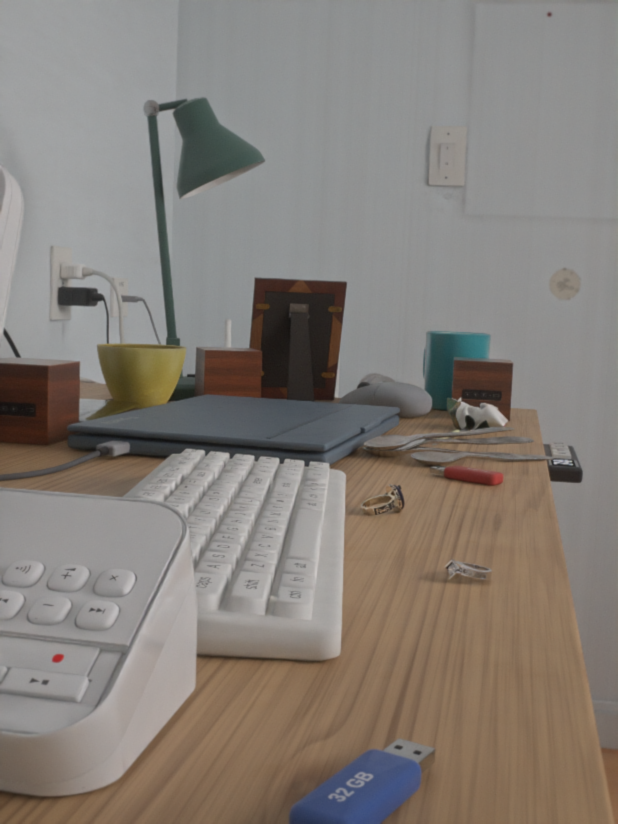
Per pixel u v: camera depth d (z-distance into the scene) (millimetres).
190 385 1282
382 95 2040
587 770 301
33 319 1557
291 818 254
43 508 343
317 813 252
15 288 1494
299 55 2064
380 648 401
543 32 1970
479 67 1999
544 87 1980
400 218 2058
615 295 1994
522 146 1999
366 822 255
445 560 542
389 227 2064
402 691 357
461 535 603
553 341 2025
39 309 1574
